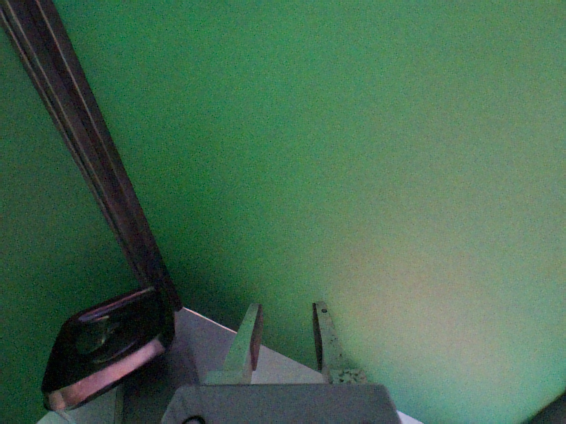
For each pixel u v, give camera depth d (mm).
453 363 224
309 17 145
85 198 317
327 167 186
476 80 125
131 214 350
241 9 160
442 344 219
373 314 241
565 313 159
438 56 127
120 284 382
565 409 183
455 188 153
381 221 188
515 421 223
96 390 210
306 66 158
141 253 368
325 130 173
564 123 118
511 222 148
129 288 398
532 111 121
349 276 231
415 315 217
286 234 243
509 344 188
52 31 238
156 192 317
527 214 142
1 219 250
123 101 259
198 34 183
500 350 195
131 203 340
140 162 301
